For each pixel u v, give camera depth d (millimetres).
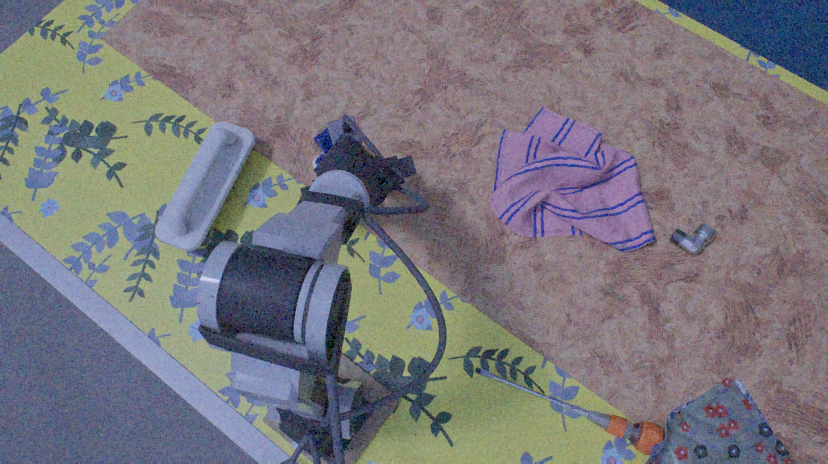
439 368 823
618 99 965
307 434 649
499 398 809
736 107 958
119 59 999
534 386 814
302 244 433
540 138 915
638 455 783
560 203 871
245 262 417
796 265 868
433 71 985
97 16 1030
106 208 907
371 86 976
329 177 563
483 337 837
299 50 1000
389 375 820
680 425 790
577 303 850
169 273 871
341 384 639
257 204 908
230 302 409
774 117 952
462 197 907
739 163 924
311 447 634
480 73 983
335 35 1010
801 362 820
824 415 796
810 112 954
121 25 1019
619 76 980
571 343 831
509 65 988
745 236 883
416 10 1027
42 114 964
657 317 842
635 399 804
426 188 912
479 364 824
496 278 863
